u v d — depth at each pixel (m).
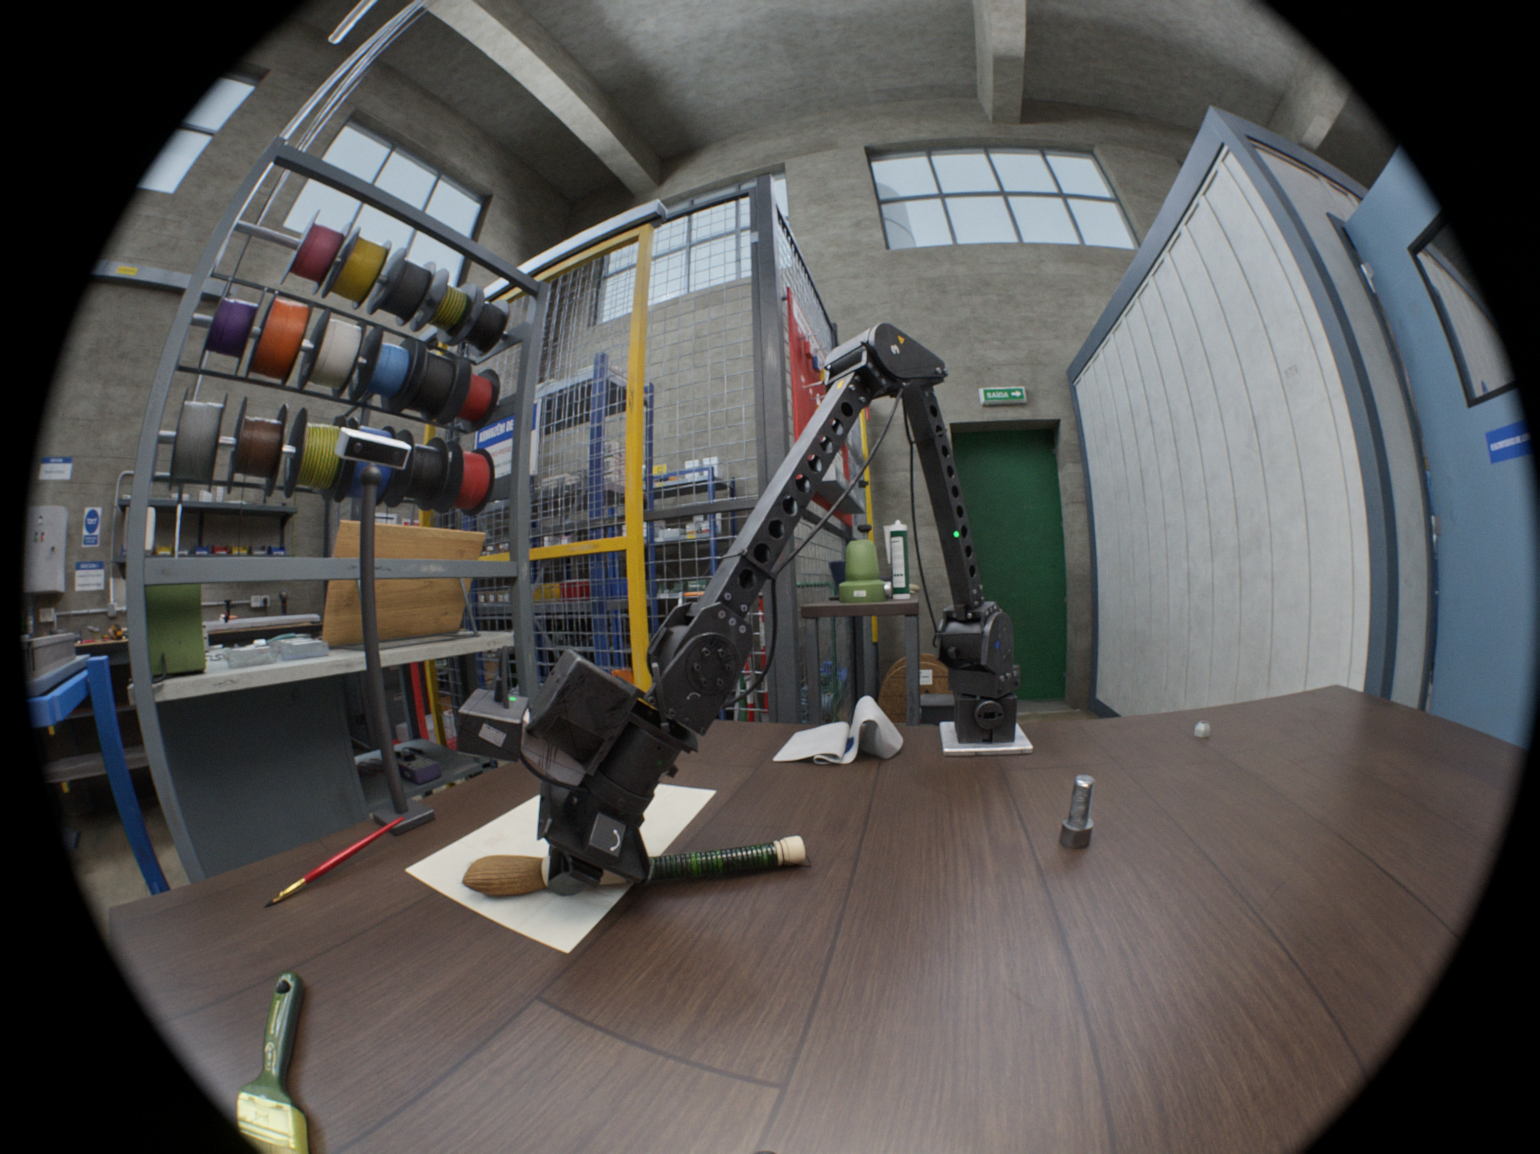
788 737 0.720
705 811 0.470
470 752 0.257
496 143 2.679
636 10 1.530
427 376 0.804
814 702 1.169
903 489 3.118
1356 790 0.189
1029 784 0.464
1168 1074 0.081
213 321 0.250
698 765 0.609
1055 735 0.603
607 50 1.942
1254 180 0.430
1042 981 0.186
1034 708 2.964
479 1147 0.066
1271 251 0.539
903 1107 0.121
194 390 0.907
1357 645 0.531
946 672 2.469
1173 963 0.155
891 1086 0.135
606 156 3.045
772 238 1.077
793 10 1.724
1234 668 1.146
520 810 0.443
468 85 1.765
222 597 1.317
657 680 0.314
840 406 0.446
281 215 1.023
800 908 0.300
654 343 3.687
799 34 2.024
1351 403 0.446
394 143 1.675
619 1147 0.093
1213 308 0.953
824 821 0.440
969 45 1.903
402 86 1.283
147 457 0.174
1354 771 0.217
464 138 2.285
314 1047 0.066
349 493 0.688
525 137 2.780
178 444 0.257
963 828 0.394
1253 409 0.912
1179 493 1.514
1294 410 0.706
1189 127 1.781
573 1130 0.097
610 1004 0.193
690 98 2.783
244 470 0.431
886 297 3.071
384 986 0.147
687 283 3.708
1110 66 1.532
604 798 0.302
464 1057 0.121
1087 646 2.761
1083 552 2.751
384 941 0.187
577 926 0.265
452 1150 0.056
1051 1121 0.087
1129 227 2.449
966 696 0.613
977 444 3.212
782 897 0.315
